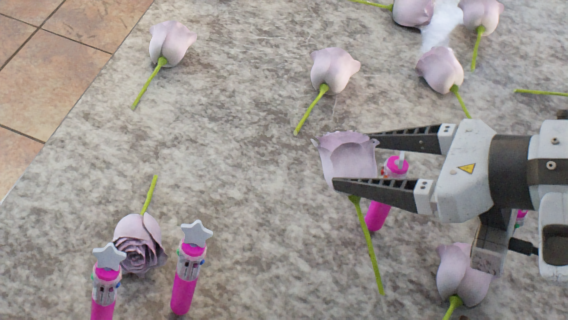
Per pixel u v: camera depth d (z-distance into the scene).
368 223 0.886
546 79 1.160
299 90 1.087
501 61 1.185
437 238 0.900
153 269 0.831
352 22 1.231
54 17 2.659
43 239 0.848
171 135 0.994
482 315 0.823
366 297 0.828
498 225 0.680
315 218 0.907
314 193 0.938
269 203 0.919
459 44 1.211
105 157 0.953
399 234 0.900
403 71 1.143
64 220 0.871
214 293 0.814
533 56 1.203
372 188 0.694
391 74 1.135
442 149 0.732
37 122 2.251
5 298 0.787
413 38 1.212
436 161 1.001
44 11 2.681
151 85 1.067
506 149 0.649
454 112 1.081
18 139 2.191
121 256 0.687
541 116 1.091
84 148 0.962
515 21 1.277
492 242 0.669
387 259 0.870
